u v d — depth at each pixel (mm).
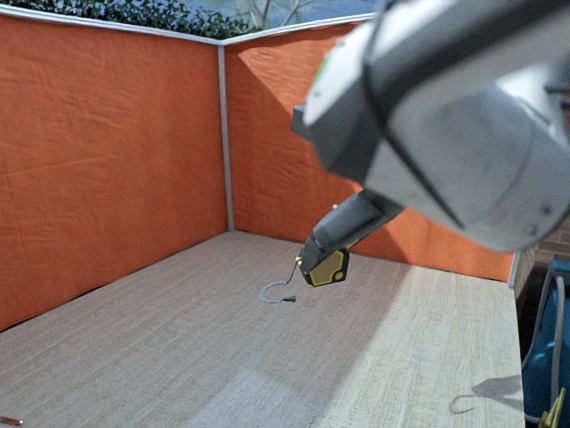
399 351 748
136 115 1113
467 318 849
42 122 842
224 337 828
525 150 148
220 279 1144
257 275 1169
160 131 1219
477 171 151
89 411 568
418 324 846
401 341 783
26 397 584
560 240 1492
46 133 859
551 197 153
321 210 1371
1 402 565
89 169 996
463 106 142
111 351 756
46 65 816
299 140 1328
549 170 150
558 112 164
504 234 173
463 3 80
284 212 1475
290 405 609
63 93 879
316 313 928
